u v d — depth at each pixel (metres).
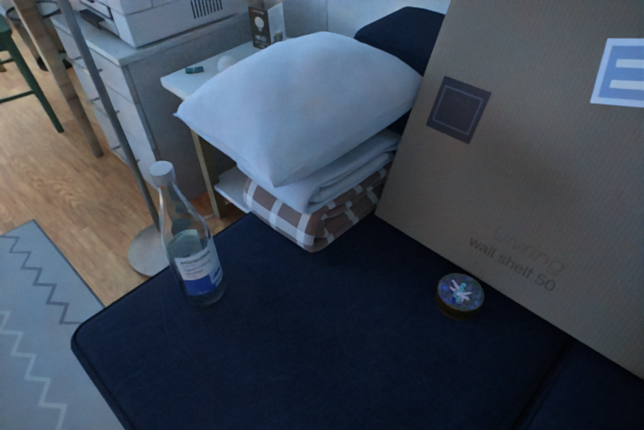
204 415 0.669
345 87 0.720
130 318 0.787
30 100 2.180
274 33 1.274
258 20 1.251
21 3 1.396
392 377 0.699
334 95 0.707
